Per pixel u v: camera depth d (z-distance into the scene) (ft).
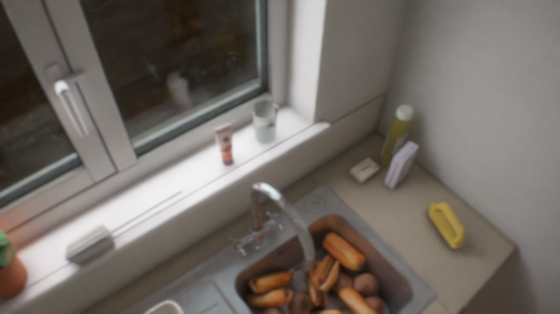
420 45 3.452
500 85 2.956
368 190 3.999
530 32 2.527
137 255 3.160
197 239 3.600
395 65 3.840
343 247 3.835
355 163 4.234
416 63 3.600
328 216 3.855
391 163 3.783
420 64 3.565
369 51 3.425
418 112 3.892
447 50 3.232
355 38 3.166
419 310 3.156
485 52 2.928
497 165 3.353
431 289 3.275
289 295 3.578
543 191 3.041
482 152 3.435
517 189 3.273
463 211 3.810
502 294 4.018
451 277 3.353
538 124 2.818
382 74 3.844
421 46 3.449
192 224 3.384
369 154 4.316
